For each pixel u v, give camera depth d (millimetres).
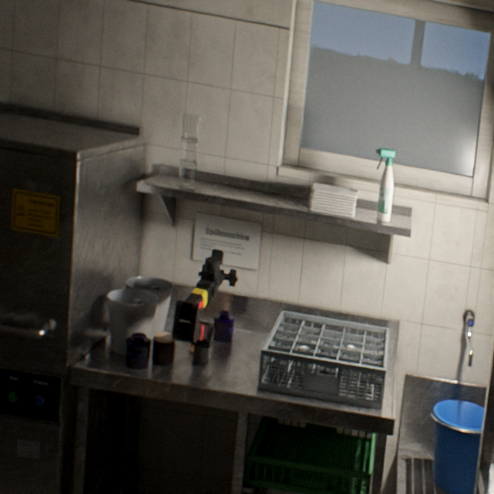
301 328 3326
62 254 2765
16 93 3427
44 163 2723
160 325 3270
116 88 3432
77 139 2986
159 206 3502
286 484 2983
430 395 3621
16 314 2790
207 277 3092
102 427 3301
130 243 3373
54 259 2767
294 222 3522
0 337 2799
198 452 3652
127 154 3218
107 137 3182
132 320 3007
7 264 2766
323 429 3469
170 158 3475
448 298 3579
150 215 3506
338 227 3528
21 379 2828
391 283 3565
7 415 2845
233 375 3038
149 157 3473
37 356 2811
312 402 2924
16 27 3391
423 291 3573
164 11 3394
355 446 3414
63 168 2726
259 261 3542
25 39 3398
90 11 3388
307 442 3367
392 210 3507
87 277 2924
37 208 2742
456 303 3583
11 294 2780
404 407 3626
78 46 3406
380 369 2951
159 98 3441
